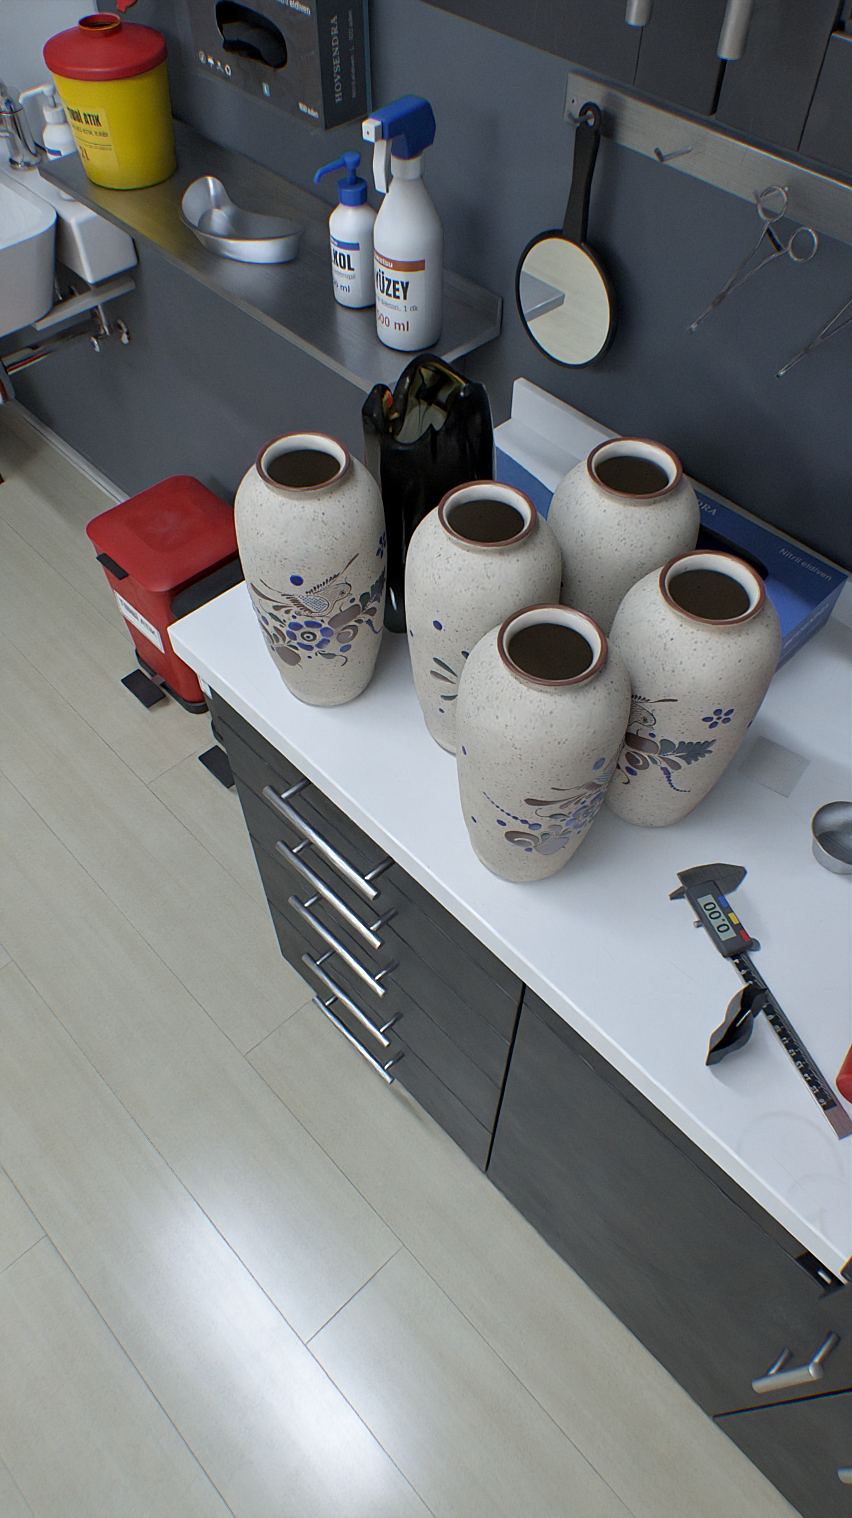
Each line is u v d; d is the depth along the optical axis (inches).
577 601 32.08
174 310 67.93
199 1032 66.86
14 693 83.74
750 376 37.40
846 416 35.42
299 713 37.41
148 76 48.91
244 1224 60.01
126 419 85.40
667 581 27.51
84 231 63.54
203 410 73.38
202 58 45.79
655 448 30.77
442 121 41.37
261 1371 55.64
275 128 49.43
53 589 90.78
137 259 67.70
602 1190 42.36
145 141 50.95
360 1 40.07
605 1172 40.64
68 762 79.65
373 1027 50.32
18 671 85.14
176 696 82.32
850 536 38.14
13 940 70.73
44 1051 66.11
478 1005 40.52
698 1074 29.58
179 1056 65.92
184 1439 53.83
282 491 29.83
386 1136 62.96
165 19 50.95
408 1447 53.62
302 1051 66.11
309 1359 55.97
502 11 22.06
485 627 29.43
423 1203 60.69
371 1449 53.57
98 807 77.19
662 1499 52.33
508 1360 55.95
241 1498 52.35
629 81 20.79
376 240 40.84
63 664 85.59
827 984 31.21
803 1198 27.59
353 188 42.33
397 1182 61.38
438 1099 55.58
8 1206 60.59
